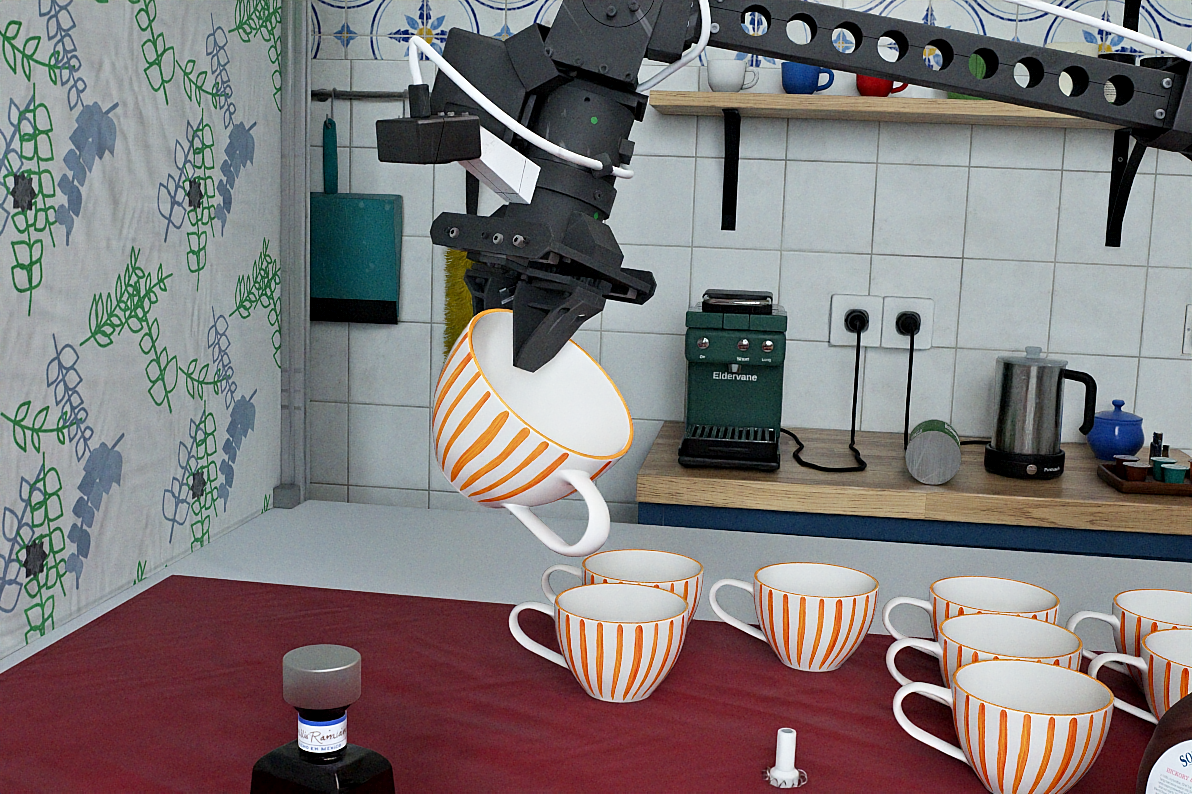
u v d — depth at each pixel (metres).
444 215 0.797
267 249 1.685
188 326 1.482
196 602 1.338
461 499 2.365
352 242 2.243
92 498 1.299
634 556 1.298
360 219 2.228
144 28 1.342
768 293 1.914
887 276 2.210
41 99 1.170
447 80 0.765
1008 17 2.120
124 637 1.226
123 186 1.322
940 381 2.224
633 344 2.283
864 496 1.806
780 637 1.189
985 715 0.924
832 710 1.112
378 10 2.252
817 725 1.078
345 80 2.279
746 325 1.877
